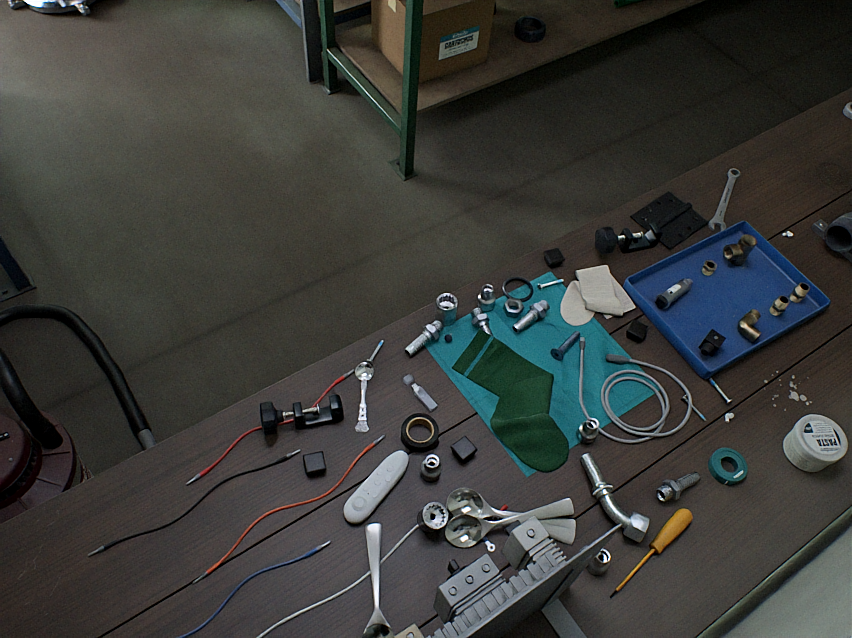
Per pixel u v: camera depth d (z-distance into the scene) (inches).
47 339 84.74
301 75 114.34
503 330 48.96
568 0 115.73
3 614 37.20
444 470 43.12
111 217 95.68
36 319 86.17
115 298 88.55
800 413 46.87
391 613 38.42
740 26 129.60
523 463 43.66
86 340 83.65
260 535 40.28
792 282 52.86
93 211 96.06
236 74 113.49
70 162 100.74
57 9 117.46
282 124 107.77
